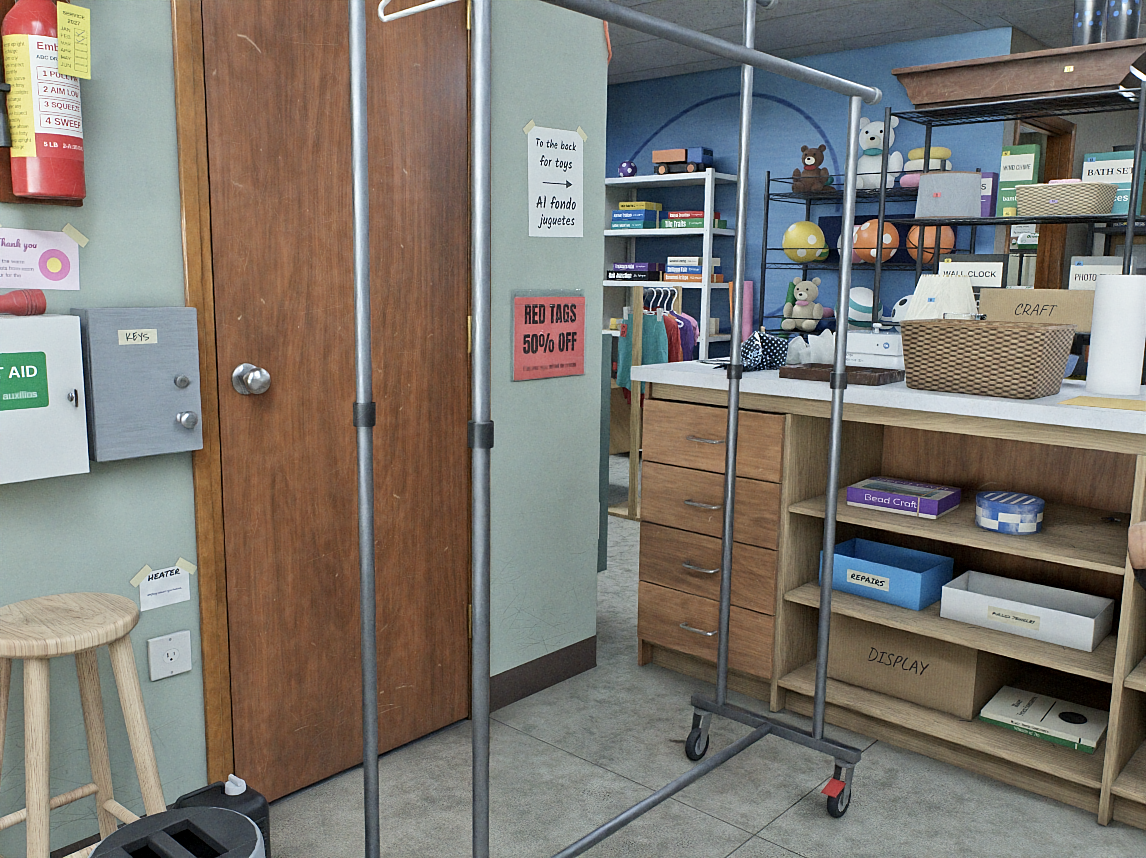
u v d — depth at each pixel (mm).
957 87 3834
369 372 1497
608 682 2905
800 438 2630
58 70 1577
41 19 1557
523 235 2581
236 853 1413
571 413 2807
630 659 3081
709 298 5892
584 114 2699
